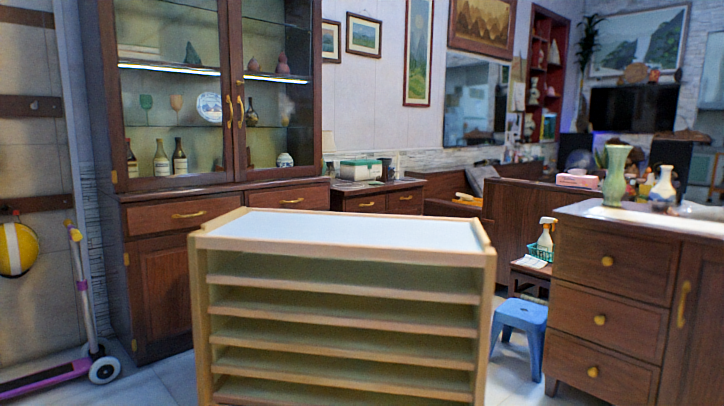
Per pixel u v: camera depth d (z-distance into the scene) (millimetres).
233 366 1588
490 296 1319
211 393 1611
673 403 1379
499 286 2823
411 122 3508
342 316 1483
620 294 1459
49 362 1918
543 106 5445
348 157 3079
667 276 1351
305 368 1607
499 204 2637
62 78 1850
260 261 1728
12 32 1727
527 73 4723
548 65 5278
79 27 1870
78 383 1769
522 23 4520
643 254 1390
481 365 1365
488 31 4080
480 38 4004
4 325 1849
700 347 1311
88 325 1783
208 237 1440
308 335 1615
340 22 2829
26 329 1906
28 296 1893
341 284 1460
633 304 1433
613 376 1503
